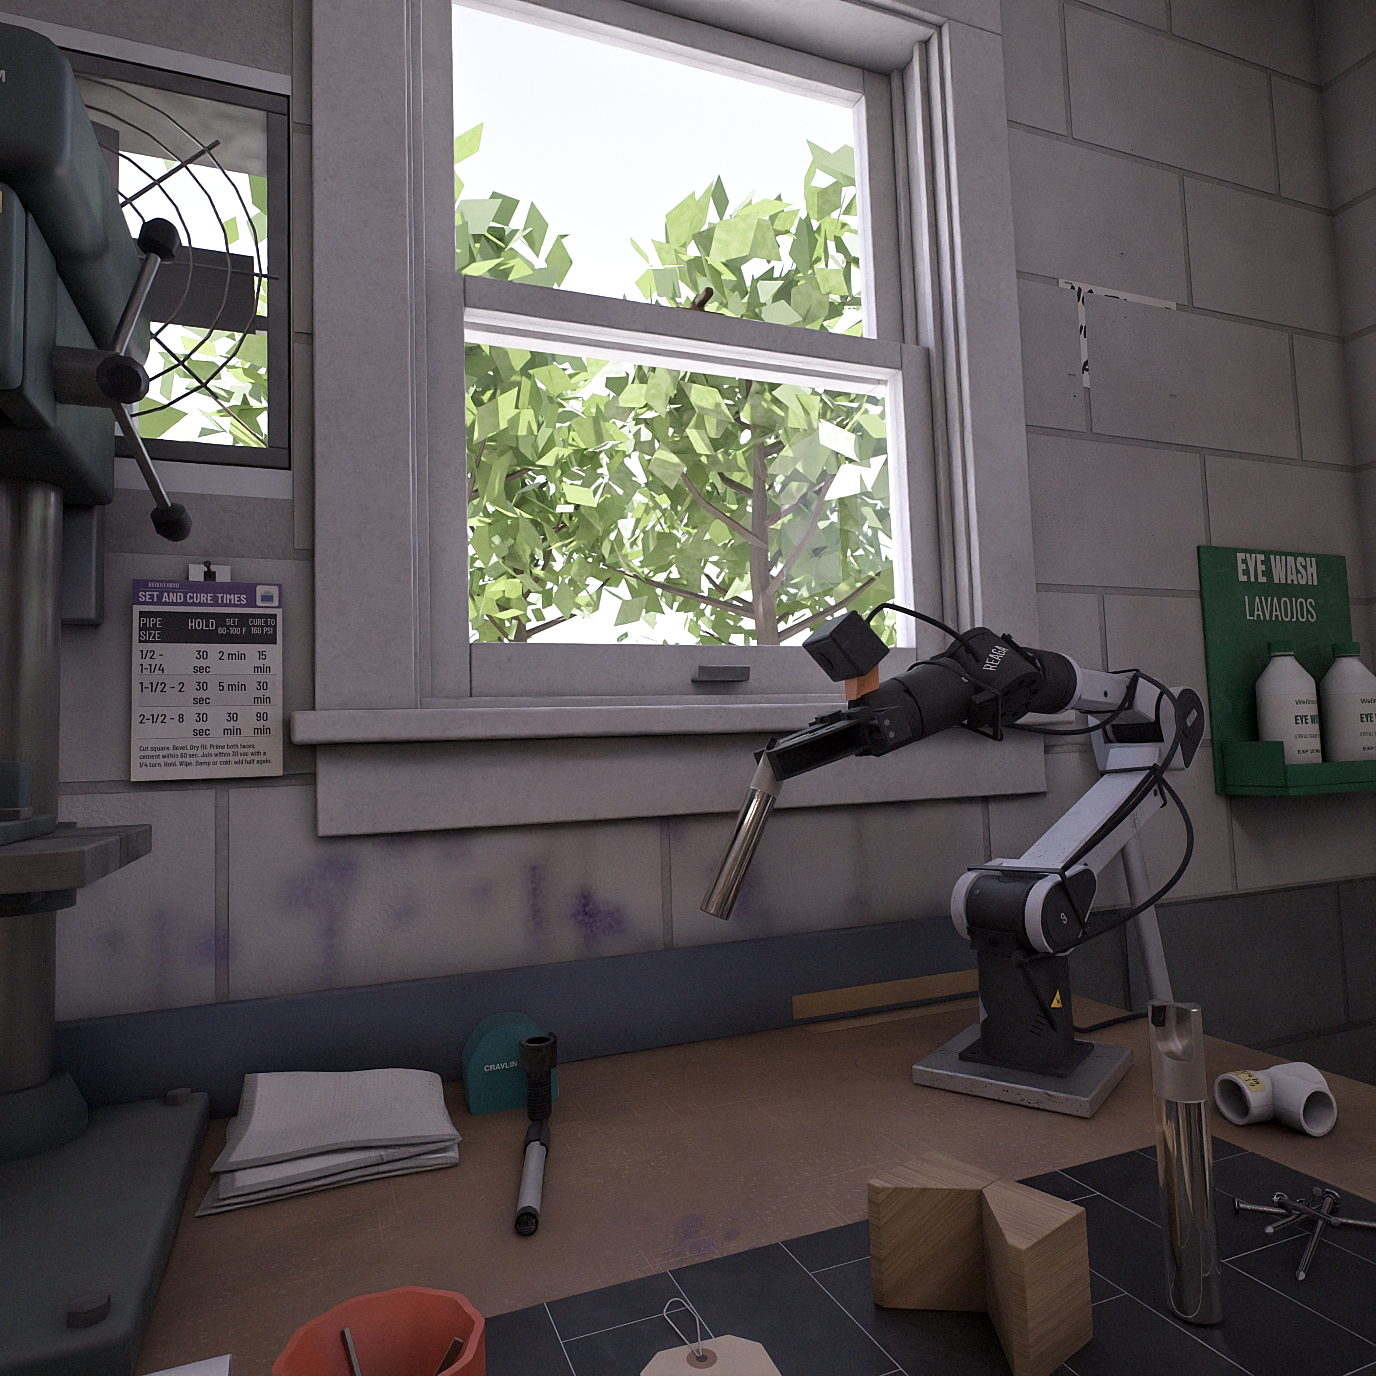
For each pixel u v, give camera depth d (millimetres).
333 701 826
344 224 863
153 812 781
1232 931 1238
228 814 803
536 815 888
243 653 809
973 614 1119
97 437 692
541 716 863
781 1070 828
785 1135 689
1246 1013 1236
